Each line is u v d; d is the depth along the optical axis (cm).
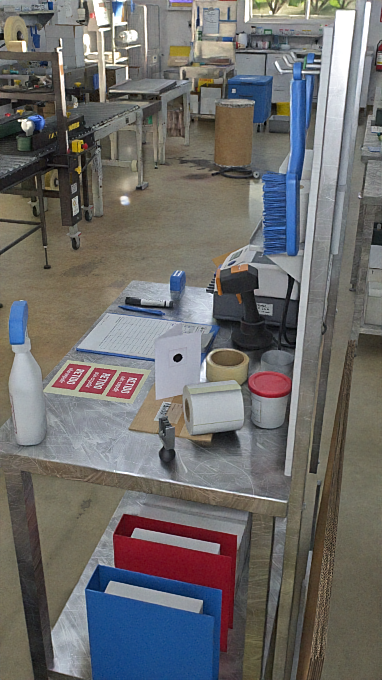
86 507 249.6
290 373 145.8
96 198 561.0
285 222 105.6
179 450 132.2
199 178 688.4
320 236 97.5
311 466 220.0
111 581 148.2
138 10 1108.7
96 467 127.3
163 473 125.9
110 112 594.7
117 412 143.9
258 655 142.2
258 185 666.1
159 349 142.2
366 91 1020.5
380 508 250.8
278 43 1077.9
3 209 584.7
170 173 705.9
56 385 153.1
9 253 487.8
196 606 142.4
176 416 142.0
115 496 255.2
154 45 1126.6
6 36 445.6
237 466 128.0
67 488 259.0
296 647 191.5
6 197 618.3
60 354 353.8
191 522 185.9
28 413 129.5
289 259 131.8
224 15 916.8
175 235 527.6
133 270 460.9
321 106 89.7
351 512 248.7
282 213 102.0
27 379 127.2
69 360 163.7
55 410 144.3
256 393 135.0
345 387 181.8
